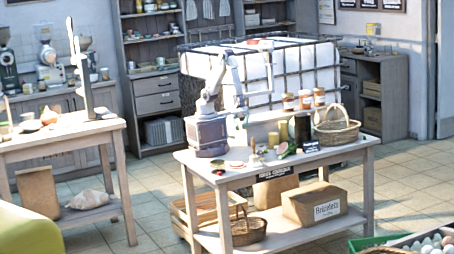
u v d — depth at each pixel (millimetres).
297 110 3662
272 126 3536
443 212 4142
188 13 6171
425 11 5455
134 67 5939
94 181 5384
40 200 3769
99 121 3793
